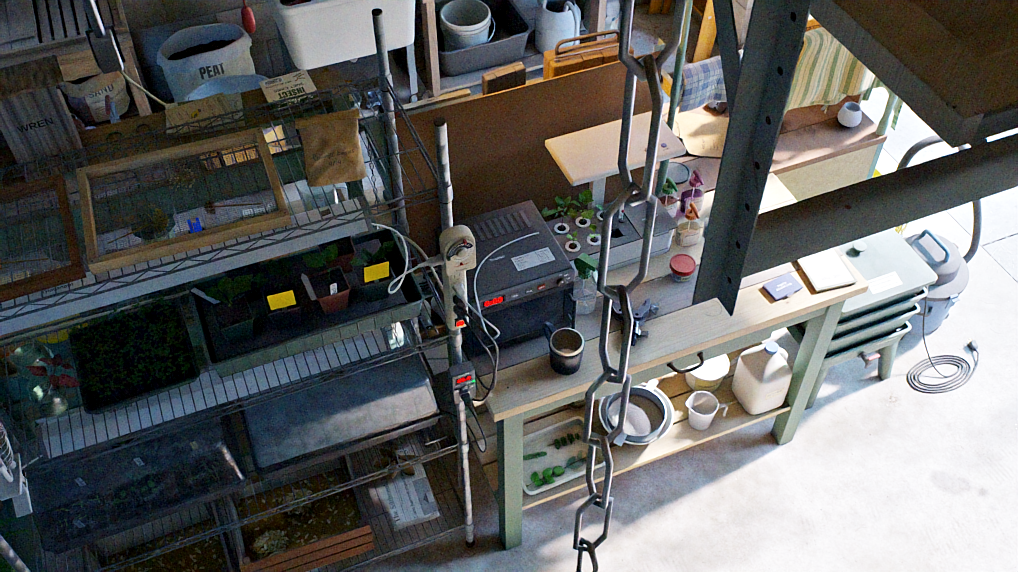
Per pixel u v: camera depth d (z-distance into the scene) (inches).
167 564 123.66
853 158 138.06
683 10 6.55
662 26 212.83
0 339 99.51
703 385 136.77
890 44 45.05
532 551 133.00
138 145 90.03
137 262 78.67
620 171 7.73
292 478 129.09
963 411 147.80
